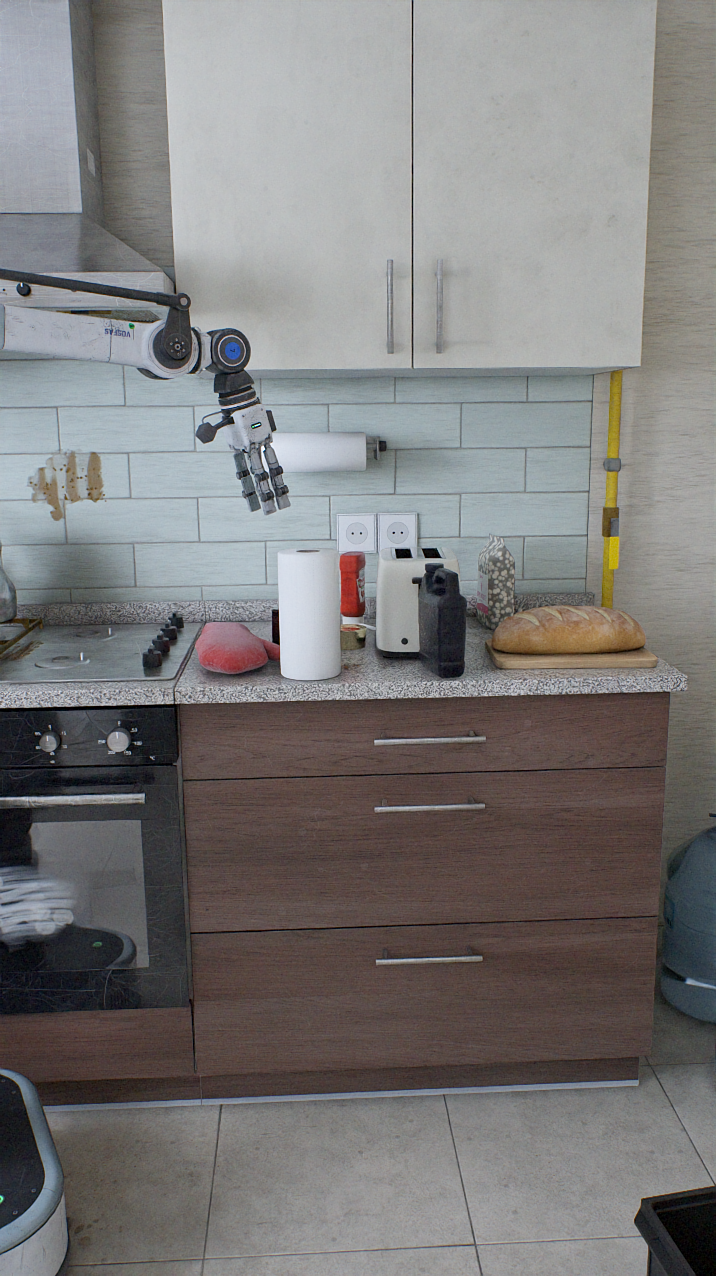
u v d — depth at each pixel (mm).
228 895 1883
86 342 1506
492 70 1844
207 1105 2040
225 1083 2036
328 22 1813
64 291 1742
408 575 1914
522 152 1876
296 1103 2043
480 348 1945
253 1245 1690
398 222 1889
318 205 1876
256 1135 1952
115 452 2274
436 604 1775
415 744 1841
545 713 1842
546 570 2380
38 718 1765
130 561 2324
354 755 1839
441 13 1820
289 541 2335
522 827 1885
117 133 2136
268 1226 1730
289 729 1822
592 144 1879
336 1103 2042
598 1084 2080
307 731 1825
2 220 1907
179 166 1849
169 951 1869
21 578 2319
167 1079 2027
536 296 1930
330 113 1844
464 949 1931
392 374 2149
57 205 1935
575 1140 1929
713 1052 2193
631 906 1931
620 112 1870
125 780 1797
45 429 2253
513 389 2290
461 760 1852
